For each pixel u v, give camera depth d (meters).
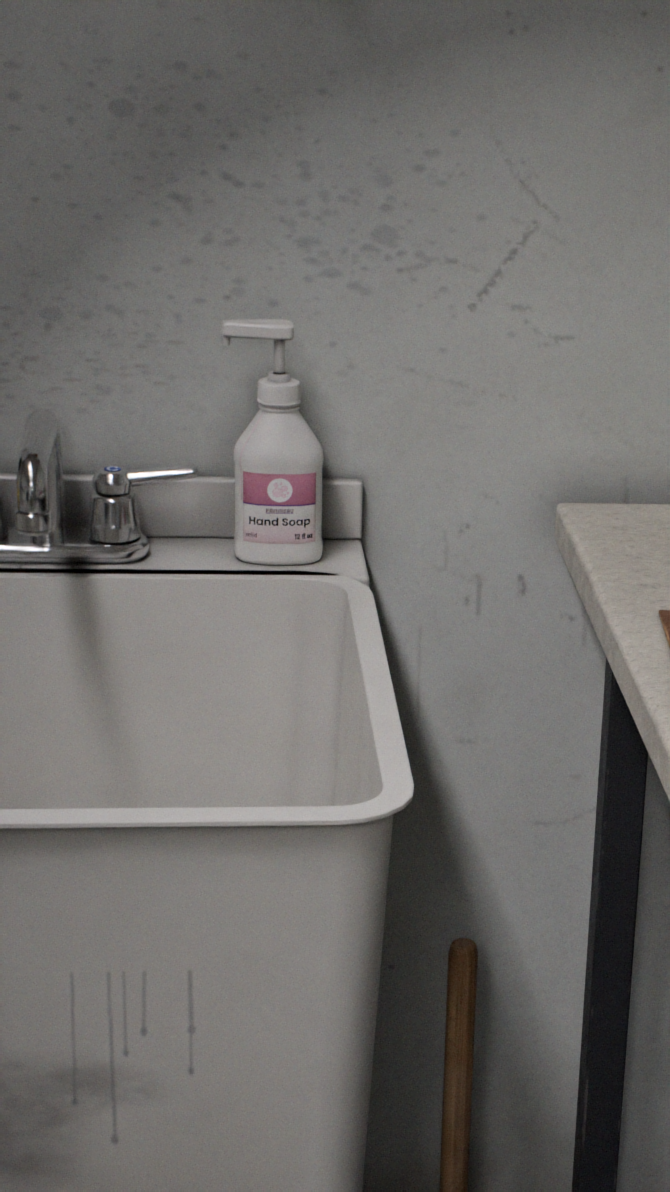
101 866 1.516
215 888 1.536
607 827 2.076
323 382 1.965
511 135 1.908
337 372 1.964
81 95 1.840
